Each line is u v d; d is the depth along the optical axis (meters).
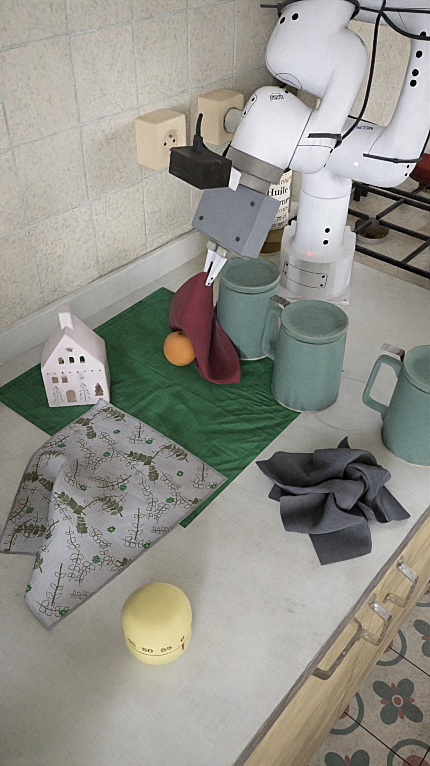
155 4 0.865
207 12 0.944
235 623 0.624
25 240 0.873
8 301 0.898
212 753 0.535
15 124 0.784
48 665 0.590
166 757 0.533
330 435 0.822
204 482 0.756
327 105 0.759
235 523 0.715
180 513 0.721
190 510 0.725
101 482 0.756
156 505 0.729
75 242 0.945
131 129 0.931
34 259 0.902
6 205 0.825
